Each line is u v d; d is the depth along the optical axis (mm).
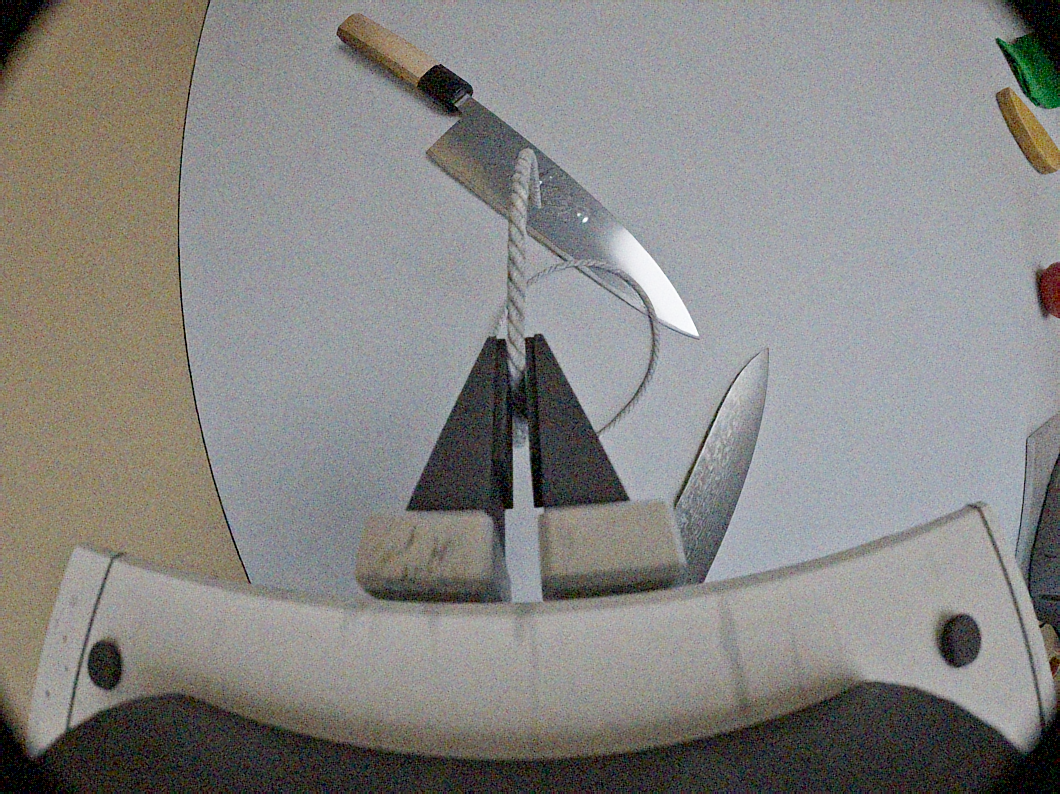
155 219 230
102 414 171
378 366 251
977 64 189
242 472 262
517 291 80
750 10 218
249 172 251
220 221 255
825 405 233
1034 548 200
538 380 79
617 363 241
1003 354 214
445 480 63
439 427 250
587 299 240
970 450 222
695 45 225
